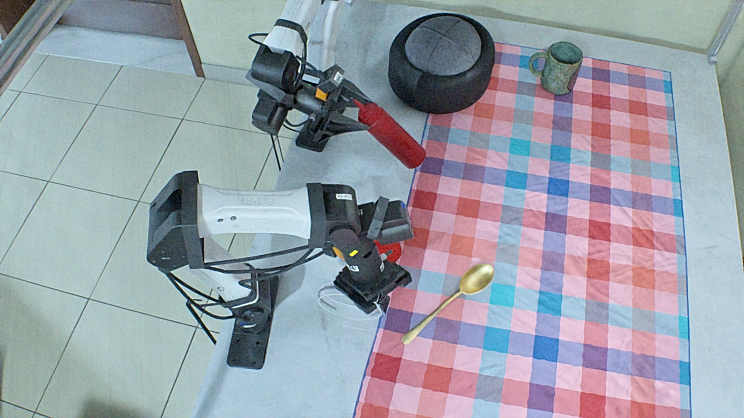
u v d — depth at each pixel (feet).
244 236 6.898
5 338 6.177
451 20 4.770
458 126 4.807
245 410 3.588
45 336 6.202
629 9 5.849
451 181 4.513
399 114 4.880
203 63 8.040
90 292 6.501
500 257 4.161
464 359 3.763
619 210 4.367
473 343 3.821
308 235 2.911
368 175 4.549
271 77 3.658
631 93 5.015
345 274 3.362
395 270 3.280
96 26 8.832
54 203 7.154
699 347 3.780
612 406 3.581
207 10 7.215
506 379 3.689
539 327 3.876
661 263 4.123
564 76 4.780
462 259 4.154
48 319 6.311
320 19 4.116
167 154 7.560
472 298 3.993
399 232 3.078
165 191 2.794
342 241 2.967
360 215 3.073
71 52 8.635
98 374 5.985
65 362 6.048
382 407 3.600
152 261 2.810
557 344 3.810
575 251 4.182
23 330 6.234
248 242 6.855
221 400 3.620
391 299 3.992
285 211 2.808
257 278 3.168
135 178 7.354
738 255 4.153
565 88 4.900
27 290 6.501
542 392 3.640
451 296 4.002
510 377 3.696
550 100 4.963
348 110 4.906
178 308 6.403
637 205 4.391
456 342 3.826
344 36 5.396
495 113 4.883
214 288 3.289
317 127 4.083
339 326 3.891
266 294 3.555
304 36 3.773
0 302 6.413
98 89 8.207
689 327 3.859
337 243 2.976
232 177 7.356
